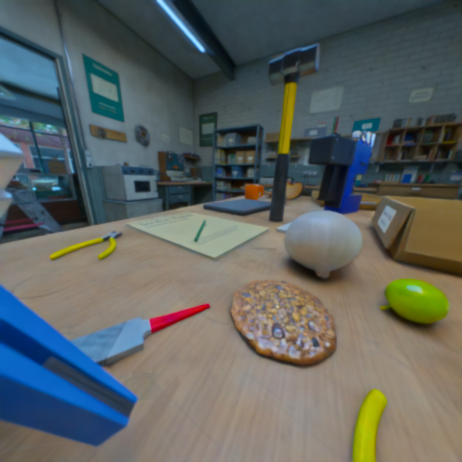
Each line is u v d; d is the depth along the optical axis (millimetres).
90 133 2101
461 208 372
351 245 183
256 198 926
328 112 2580
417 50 2040
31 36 1585
